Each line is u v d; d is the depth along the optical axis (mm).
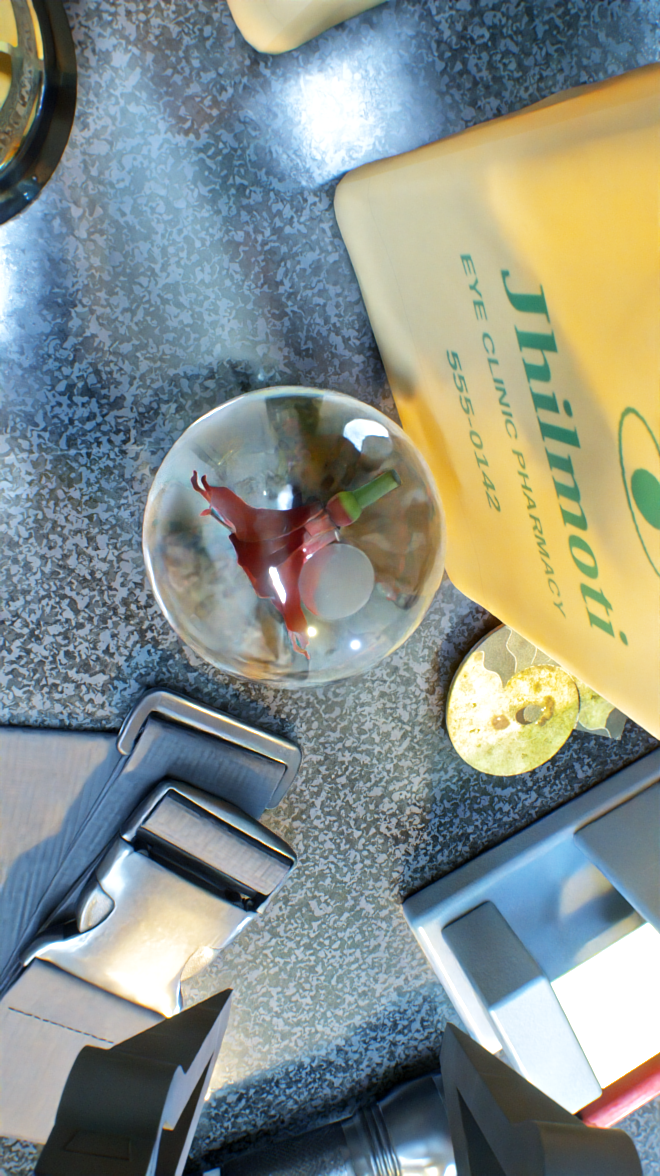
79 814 303
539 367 192
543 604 246
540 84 278
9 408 264
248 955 341
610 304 159
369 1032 368
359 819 337
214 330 273
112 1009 307
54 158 244
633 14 280
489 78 274
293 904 340
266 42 241
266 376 281
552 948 359
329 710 321
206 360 275
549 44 275
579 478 196
